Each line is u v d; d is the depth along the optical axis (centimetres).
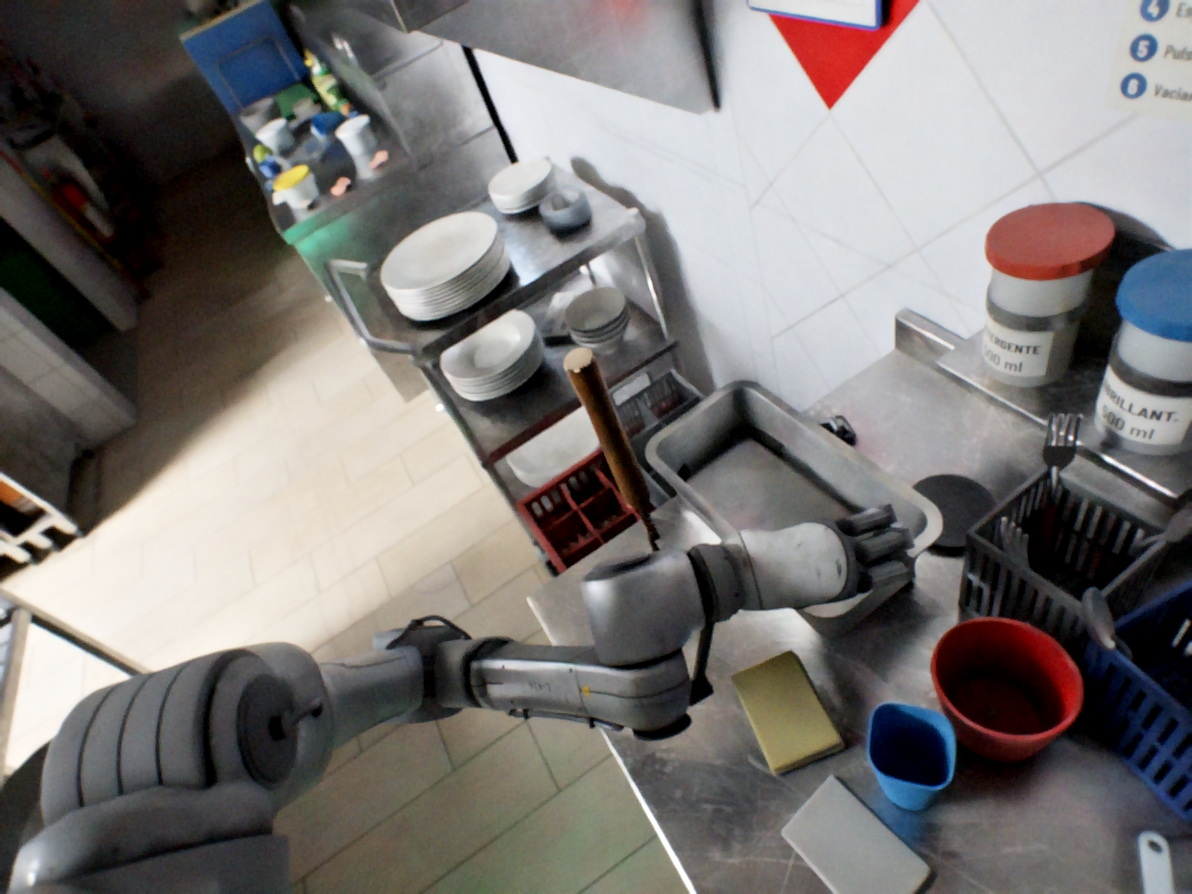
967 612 72.2
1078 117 61.0
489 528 221.4
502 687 68.8
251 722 39.8
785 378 141.1
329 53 248.3
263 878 35.6
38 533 279.8
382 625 209.6
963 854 59.6
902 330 94.9
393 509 241.4
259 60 306.0
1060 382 70.2
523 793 163.5
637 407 157.5
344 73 242.2
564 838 154.3
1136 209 61.1
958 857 59.6
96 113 559.3
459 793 168.4
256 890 35.0
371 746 184.2
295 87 305.3
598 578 55.7
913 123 76.7
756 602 57.6
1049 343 66.6
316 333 341.6
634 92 100.5
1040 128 64.5
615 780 158.9
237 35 297.9
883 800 63.8
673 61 100.7
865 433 90.9
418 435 263.6
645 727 55.6
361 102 245.6
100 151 499.2
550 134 183.6
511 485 202.2
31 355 304.3
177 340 387.8
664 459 89.1
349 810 174.6
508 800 163.6
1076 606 56.8
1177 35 51.7
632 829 151.1
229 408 321.4
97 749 37.5
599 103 145.8
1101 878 56.1
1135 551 60.1
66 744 38.0
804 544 56.3
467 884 154.5
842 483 80.9
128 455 322.8
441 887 155.8
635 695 55.1
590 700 59.7
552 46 91.8
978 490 79.2
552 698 63.5
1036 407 69.2
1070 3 56.8
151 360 381.6
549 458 195.6
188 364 364.2
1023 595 62.1
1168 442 60.8
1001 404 71.5
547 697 64.1
